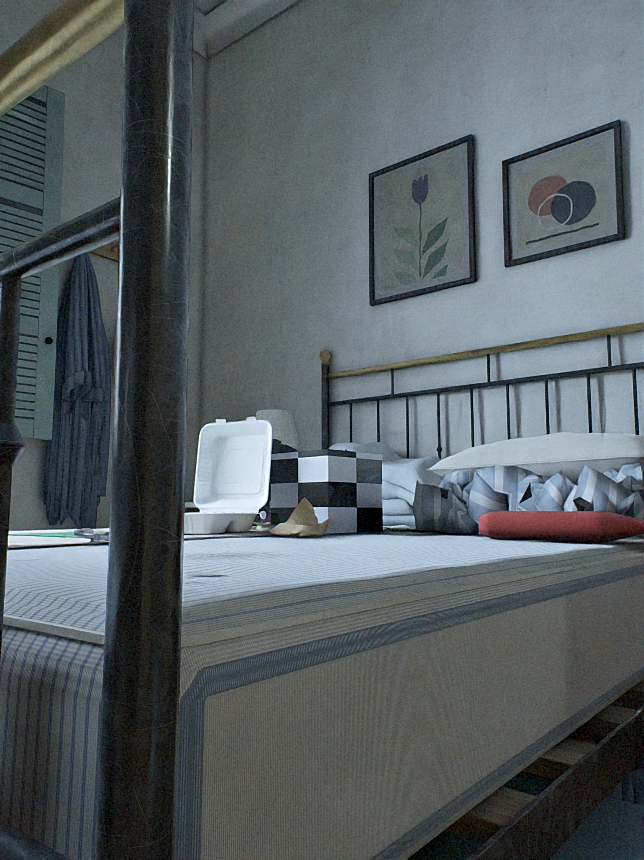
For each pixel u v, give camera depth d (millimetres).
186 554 842
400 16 2781
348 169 2883
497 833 556
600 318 2164
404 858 513
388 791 485
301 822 411
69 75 2912
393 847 487
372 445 2438
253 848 379
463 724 579
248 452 1648
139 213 296
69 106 2899
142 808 268
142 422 285
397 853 493
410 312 2619
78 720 365
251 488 1619
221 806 363
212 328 3350
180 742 348
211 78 3524
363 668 472
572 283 2231
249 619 416
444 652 563
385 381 2664
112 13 345
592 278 2191
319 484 1520
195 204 3423
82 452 2696
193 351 3339
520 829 581
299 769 413
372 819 468
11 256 379
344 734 450
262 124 3249
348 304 2817
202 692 360
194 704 355
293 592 472
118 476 286
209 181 3464
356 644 470
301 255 3012
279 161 3153
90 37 362
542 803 622
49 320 2583
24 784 391
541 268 2302
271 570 647
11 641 427
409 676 518
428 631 547
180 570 291
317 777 426
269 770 393
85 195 2925
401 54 2761
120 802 268
